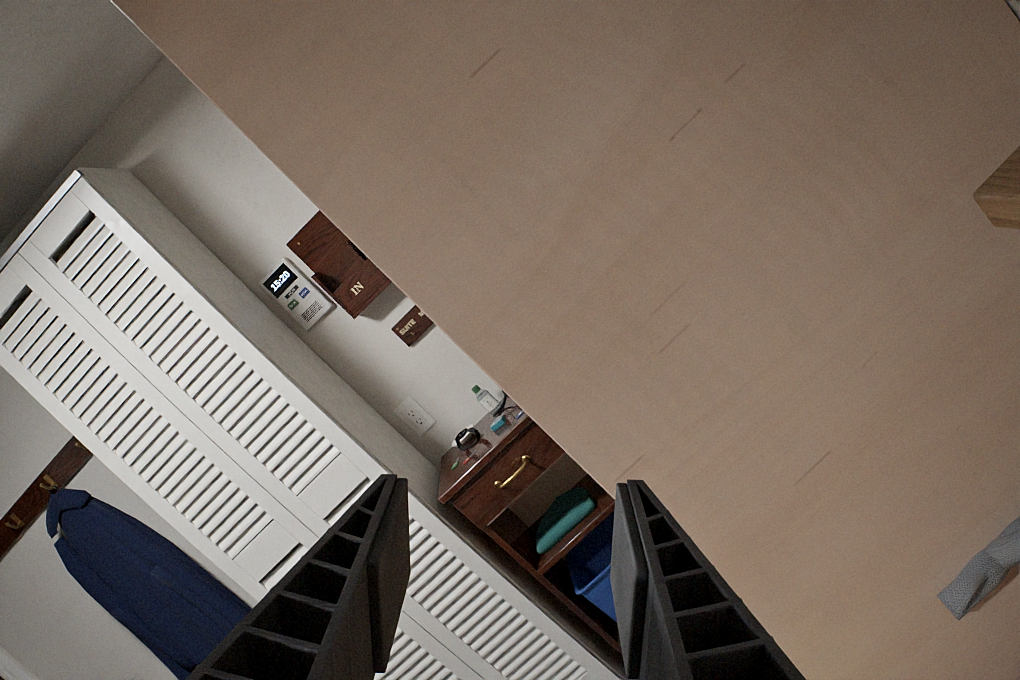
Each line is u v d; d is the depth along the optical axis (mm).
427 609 2215
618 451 462
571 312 445
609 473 464
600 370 453
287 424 2093
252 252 2352
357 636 118
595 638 2404
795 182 440
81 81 1927
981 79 436
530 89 422
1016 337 467
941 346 464
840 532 482
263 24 406
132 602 2407
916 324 461
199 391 2065
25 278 1962
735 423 464
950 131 440
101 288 1993
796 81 430
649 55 422
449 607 2219
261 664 105
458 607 2211
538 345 448
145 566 2373
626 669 131
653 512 145
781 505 476
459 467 2231
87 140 2249
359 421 2247
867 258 451
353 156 422
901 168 442
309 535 2141
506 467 2158
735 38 423
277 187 2322
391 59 414
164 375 2034
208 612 2402
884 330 460
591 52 420
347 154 421
